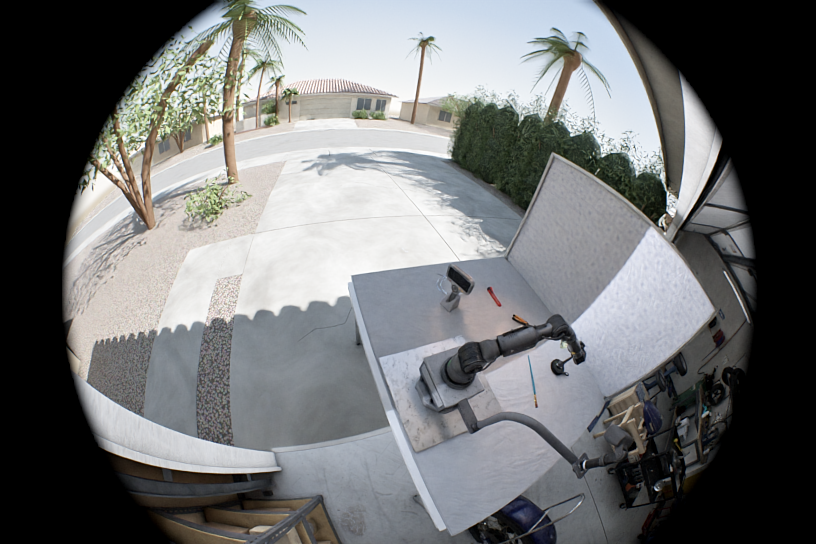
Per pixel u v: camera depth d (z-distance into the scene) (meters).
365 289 1.193
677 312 0.454
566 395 0.901
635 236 0.669
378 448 1.238
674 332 0.468
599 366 0.957
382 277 1.279
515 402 0.864
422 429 0.733
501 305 1.282
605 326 0.925
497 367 0.989
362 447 1.222
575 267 1.103
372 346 0.967
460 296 1.285
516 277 1.534
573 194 0.991
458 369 0.652
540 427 0.382
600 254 0.914
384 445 1.261
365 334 1.006
